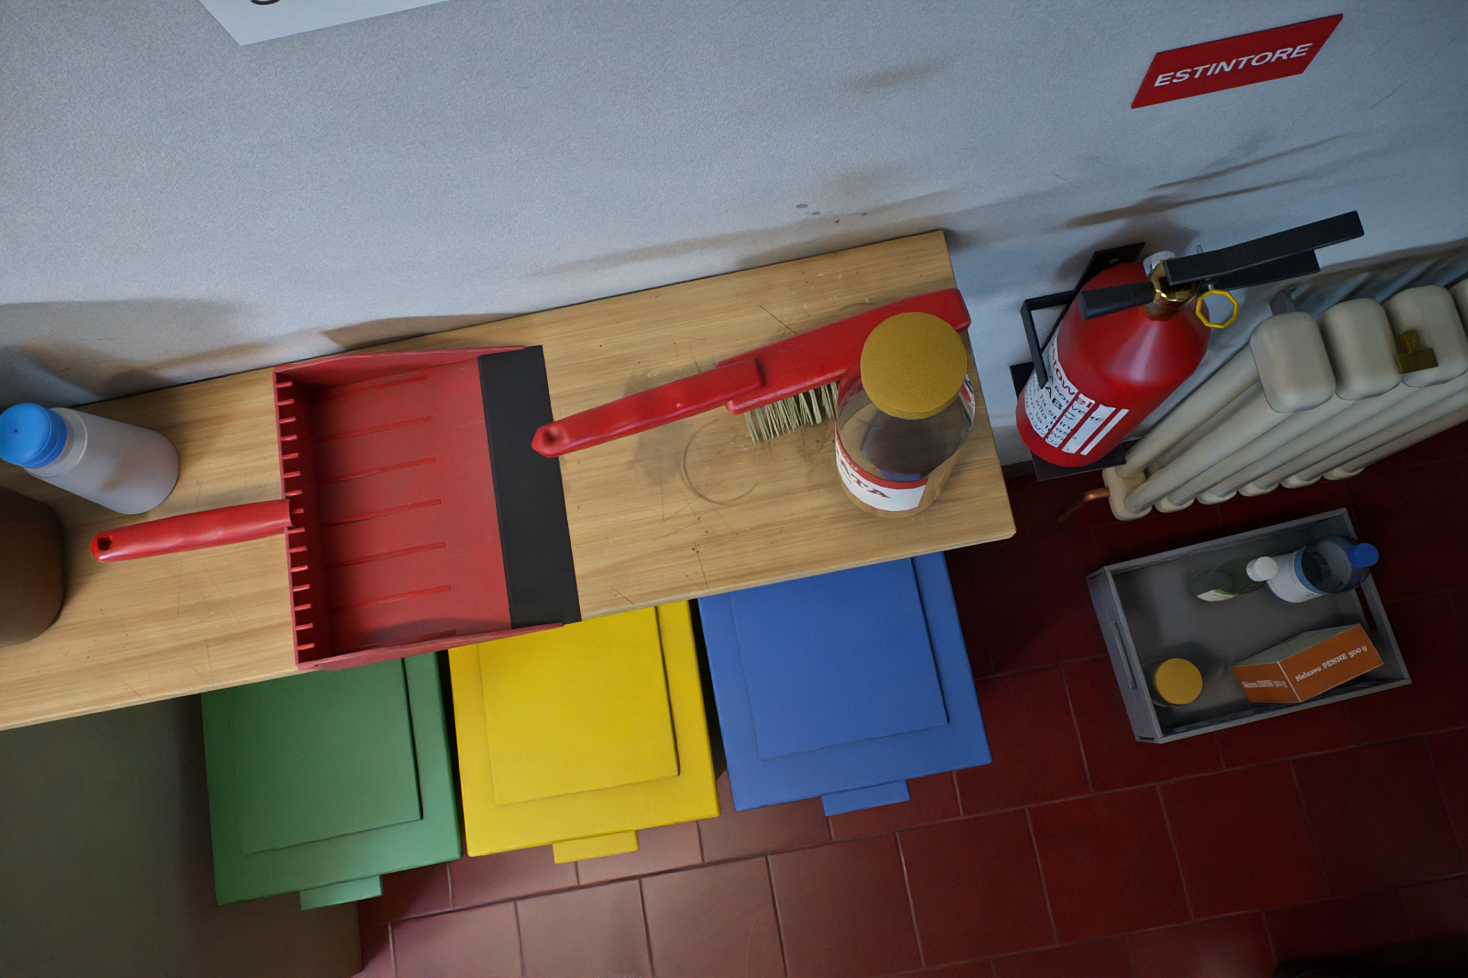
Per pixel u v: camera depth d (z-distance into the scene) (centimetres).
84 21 39.6
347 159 51.2
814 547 67.0
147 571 70.4
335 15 41.4
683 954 154.3
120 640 69.5
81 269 56.5
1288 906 148.9
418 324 70.9
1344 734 153.3
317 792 120.3
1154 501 135.4
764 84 51.4
